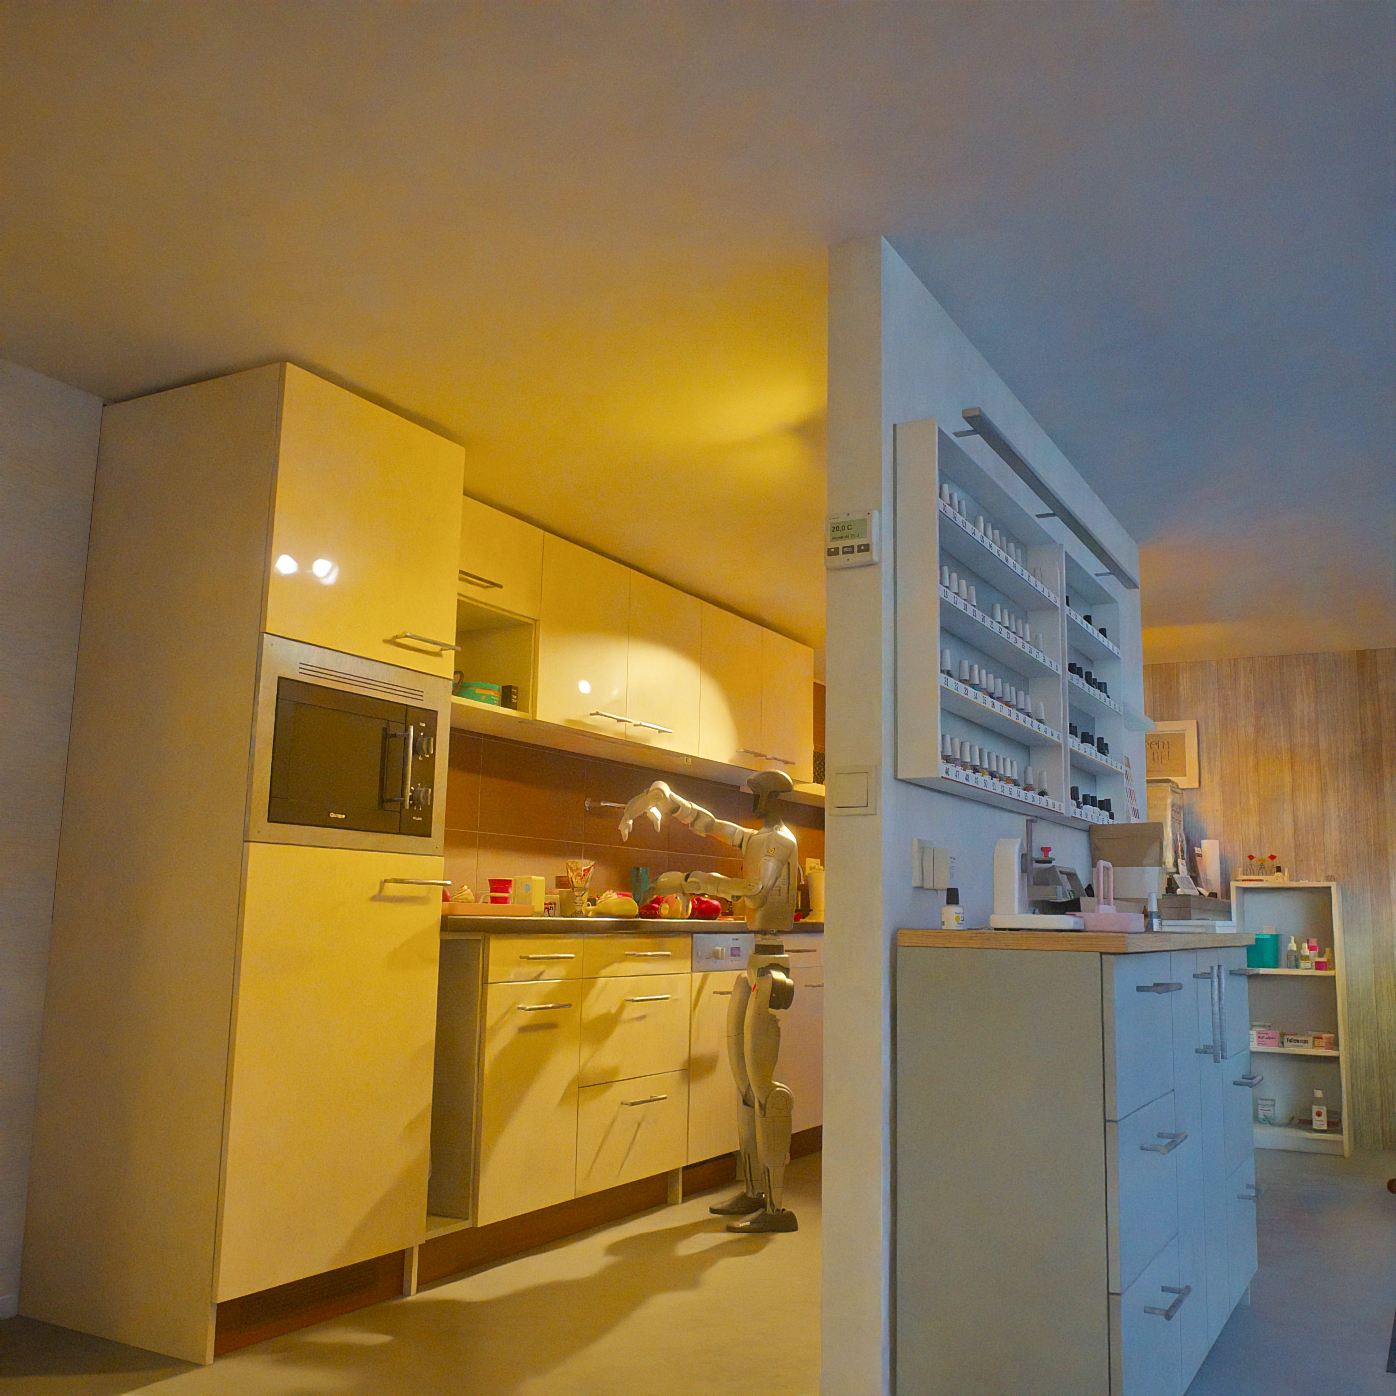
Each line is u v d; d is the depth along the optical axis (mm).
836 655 2253
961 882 2499
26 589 2967
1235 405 3064
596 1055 3748
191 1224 2630
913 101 1953
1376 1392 2536
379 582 3094
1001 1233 2007
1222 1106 2806
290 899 2797
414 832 3147
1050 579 2975
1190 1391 2533
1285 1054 5580
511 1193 3378
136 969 2816
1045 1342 1952
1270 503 3765
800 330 2730
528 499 3888
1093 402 3069
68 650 3051
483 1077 3314
